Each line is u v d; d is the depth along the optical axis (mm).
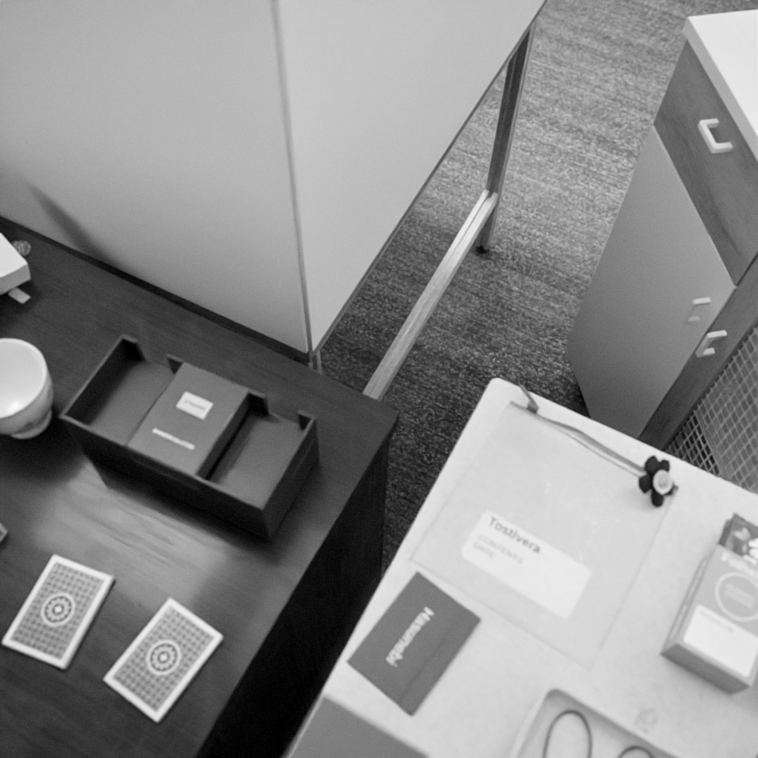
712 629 668
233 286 975
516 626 705
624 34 2463
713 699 680
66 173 946
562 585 724
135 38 708
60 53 773
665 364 1321
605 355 1560
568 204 2110
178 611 754
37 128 897
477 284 1970
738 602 680
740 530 719
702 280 1167
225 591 772
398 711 667
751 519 762
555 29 2464
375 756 416
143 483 824
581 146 2218
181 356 901
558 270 2000
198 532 801
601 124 2263
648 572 733
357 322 1903
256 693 817
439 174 2148
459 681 681
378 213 1040
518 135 2231
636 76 2369
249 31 640
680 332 1255
